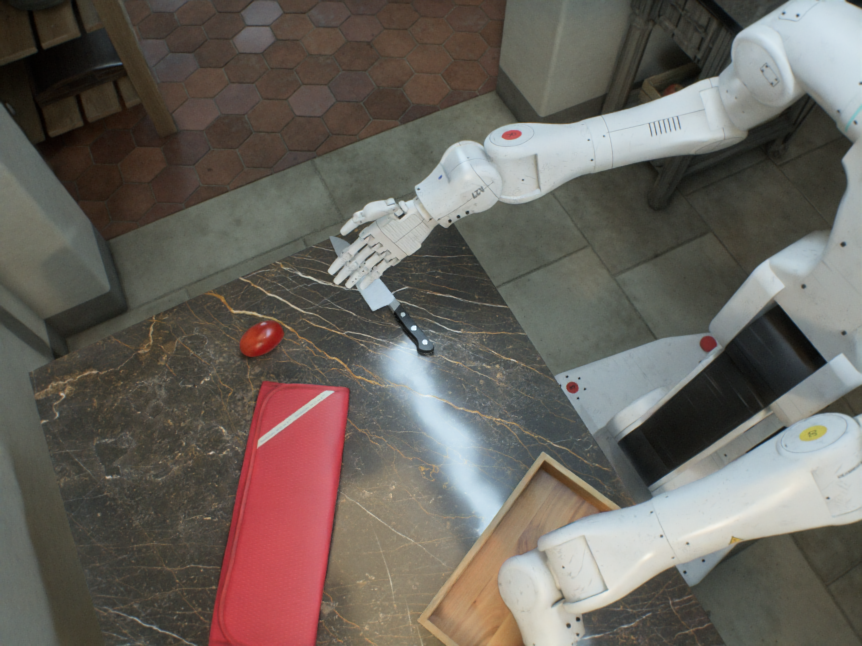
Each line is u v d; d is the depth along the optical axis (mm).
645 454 1275
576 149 929
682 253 2119
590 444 1044
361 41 2558
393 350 1117
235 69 2495
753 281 862
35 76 2209
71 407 1072
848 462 633
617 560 726
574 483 971
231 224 2172
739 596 1655
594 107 2298
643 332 1994
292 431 1019
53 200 1687
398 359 1110
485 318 1144
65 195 1839
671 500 724
